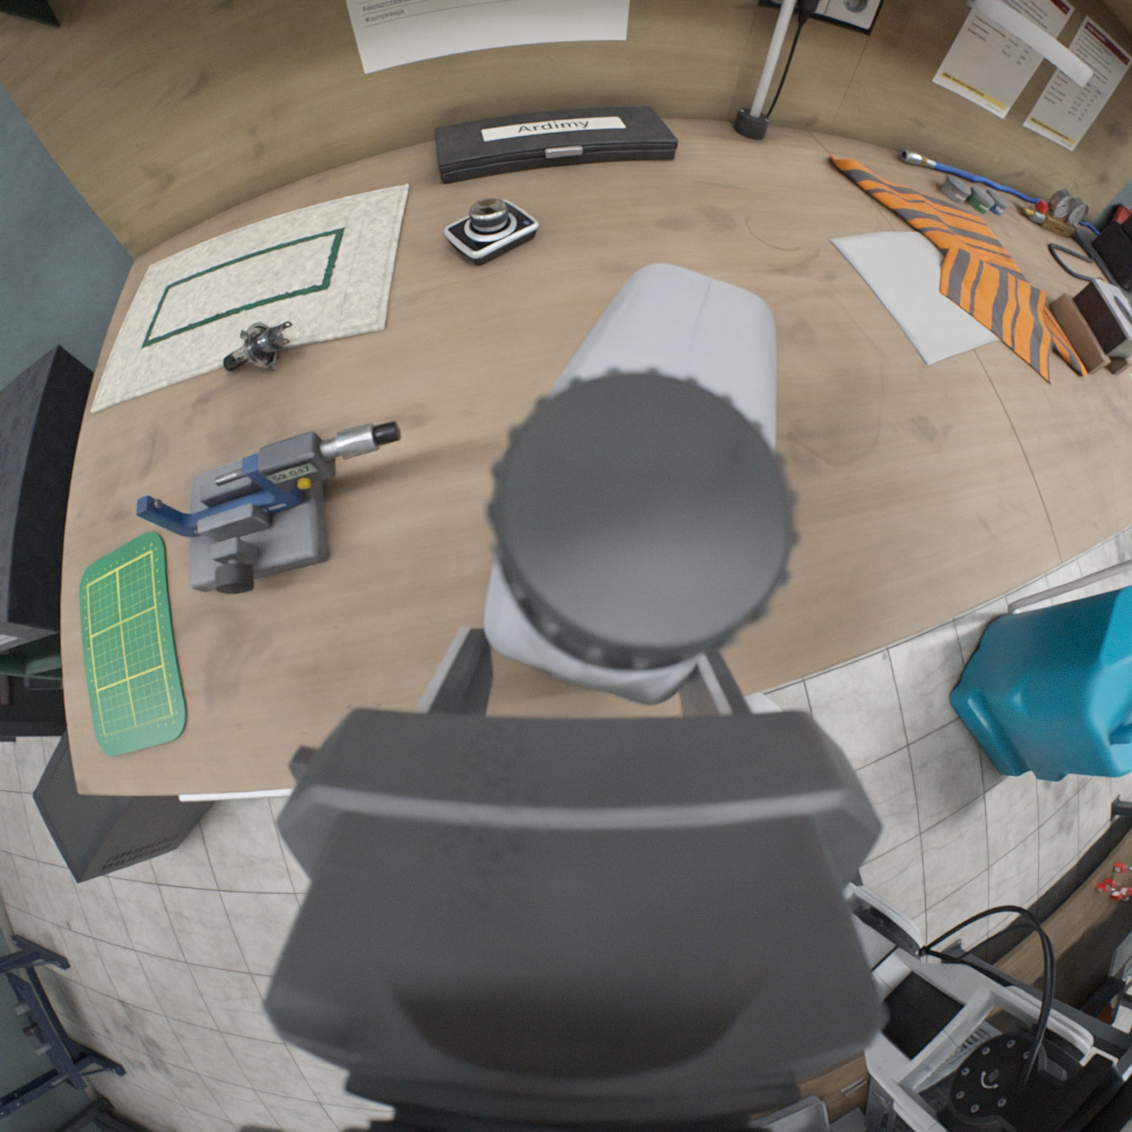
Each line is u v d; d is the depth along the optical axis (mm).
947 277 417
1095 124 288
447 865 60
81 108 175
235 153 356
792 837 63
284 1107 749
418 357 363
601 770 76
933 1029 265
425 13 275
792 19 308
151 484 333
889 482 348
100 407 349
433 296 379
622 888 58
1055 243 498
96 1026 692
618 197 419
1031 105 325
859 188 456
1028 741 911
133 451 341
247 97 294
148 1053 714
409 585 319
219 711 292
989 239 457
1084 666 715
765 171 447
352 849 61
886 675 1193
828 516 339
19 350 423
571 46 354
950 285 413
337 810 69
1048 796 1083
